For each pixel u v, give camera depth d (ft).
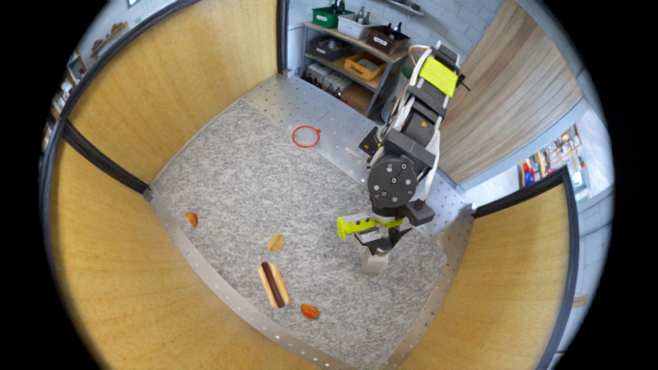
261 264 1.514
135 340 0.249
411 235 1.983
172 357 0.377
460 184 6.162
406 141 0.675
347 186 2.075
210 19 0.992
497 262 1.311
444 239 2.033
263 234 1.758
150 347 0.305
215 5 0.877
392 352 1.448
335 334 1.489
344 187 2.065
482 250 1.682
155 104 1.183
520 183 7.601
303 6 4.749
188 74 1.330
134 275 0.617
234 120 2.175
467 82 3.211
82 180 0.404
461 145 4.835
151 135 1.360
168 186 1.725
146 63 0.758
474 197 6.155
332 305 1.605
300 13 4.581
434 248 1.966
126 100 0.792
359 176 2.147
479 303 1.186
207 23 1.008
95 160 0.643
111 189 0.853
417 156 0.660
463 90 3.478
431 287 1.785
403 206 0.777
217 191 1.825
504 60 1.905
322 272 1.715
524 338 0.363
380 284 1.742
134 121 1.029
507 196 1.571
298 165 2.076
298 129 2.256
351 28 3.691
